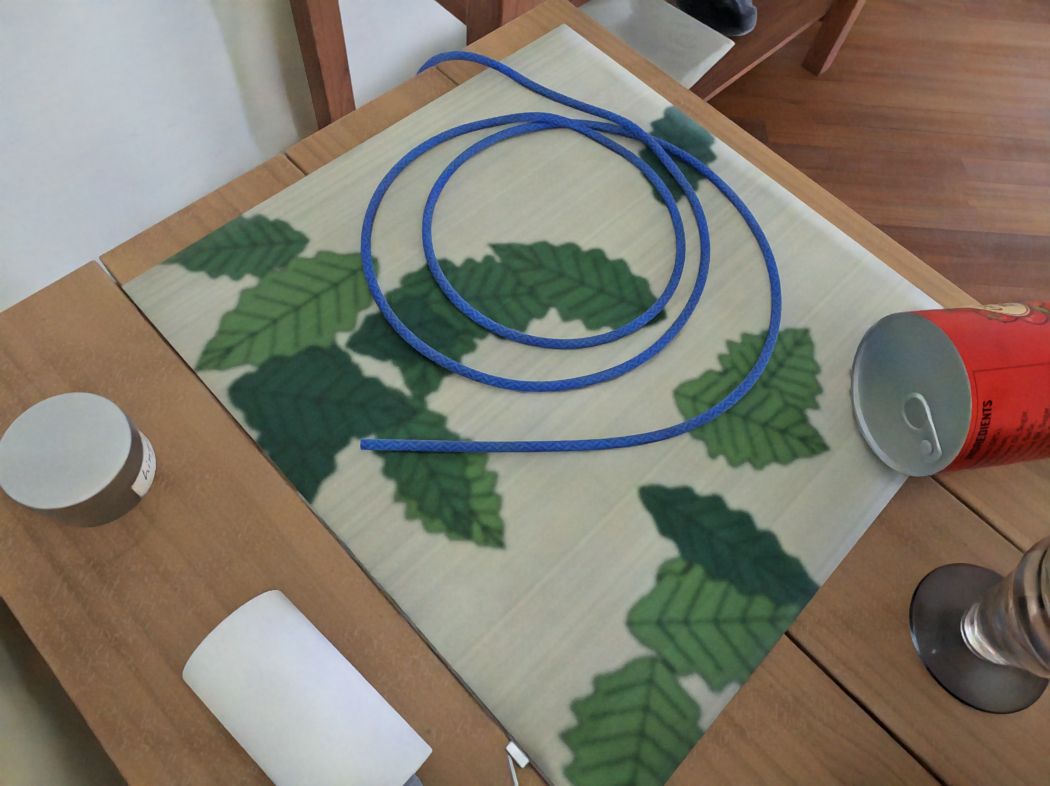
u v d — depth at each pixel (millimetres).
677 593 373
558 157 504
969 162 1716
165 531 368
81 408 354
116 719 328
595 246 472
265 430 395
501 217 476
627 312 451
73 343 410
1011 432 352
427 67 540
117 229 1187
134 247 443
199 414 398
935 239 1596
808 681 362
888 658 371
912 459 387
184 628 348
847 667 367
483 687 343
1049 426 357
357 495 383
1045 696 369
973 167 1709
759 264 477
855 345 455
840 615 379
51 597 349
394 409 407
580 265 464
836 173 1660
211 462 386
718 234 486
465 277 452
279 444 392
